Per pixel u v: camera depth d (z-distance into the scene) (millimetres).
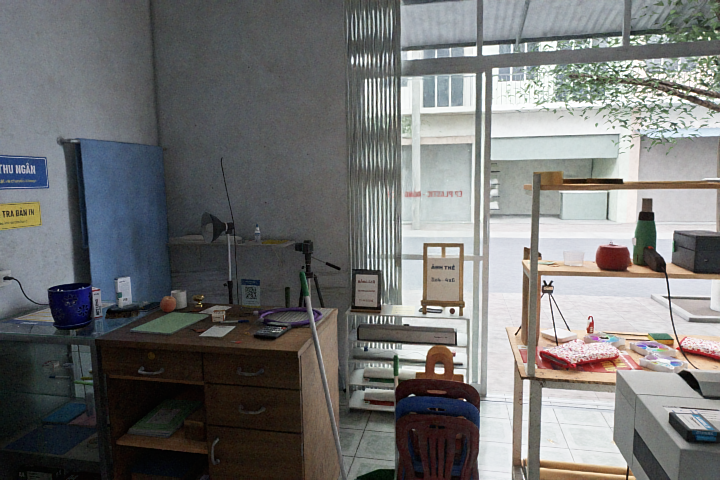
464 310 3204
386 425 3099
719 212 5437
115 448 2170
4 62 2428
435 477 2007
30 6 2571
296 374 1925
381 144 3336
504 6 4311
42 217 2658
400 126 3295
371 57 3275
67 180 2825
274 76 3434
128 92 3336
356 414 3250
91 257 2893
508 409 3287
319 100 3390
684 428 1093
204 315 2383
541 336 2175
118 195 3122
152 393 2429
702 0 4162
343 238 3474
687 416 1142
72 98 2855
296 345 1958
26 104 2553
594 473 2134
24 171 2539
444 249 3151
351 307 3242
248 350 1936
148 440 2169
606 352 1874
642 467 1273
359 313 3171
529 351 1738
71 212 2856
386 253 3420
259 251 3617
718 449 1052
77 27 2887
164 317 2359
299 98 3417
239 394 1987
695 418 1132
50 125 2704
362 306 3223
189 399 2570
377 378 3309
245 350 1938
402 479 2041
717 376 1342
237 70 3484
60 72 2768
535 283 1706
